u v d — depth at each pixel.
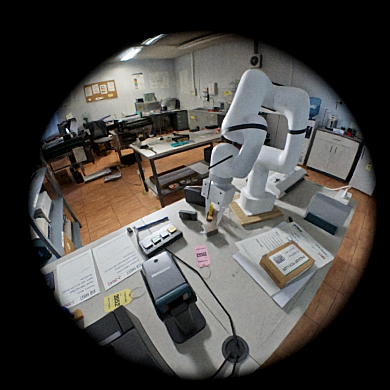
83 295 0.422
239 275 0.477
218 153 0.412
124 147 3.521
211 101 4.868
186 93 5.614
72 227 1.728
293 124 0.397
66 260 0.524
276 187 0.757
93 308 0.395
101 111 4.739
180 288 0.255
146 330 0.359
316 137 2.652
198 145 2.086
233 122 0.385
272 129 3.749
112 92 4.645
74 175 2.868
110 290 0.443
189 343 0.336
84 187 2.825
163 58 5.017
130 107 5.268
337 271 1.316
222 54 3.753
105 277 0.476
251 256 0.518
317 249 0.520
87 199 2.478
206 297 0.427
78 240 1.602
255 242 0.565
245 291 0.436
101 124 4.223
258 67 3.193
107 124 4.543
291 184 0.809
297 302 0.397
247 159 0.382
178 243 0.587
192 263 0.517
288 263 0.440
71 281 0.456
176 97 6.146
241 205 0.708
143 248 0.549
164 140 2.170
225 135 0.423
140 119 3.505
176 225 0.664
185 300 0.276
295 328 0.995
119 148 3.610
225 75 4.035
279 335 0.336
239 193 0.843
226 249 0.557
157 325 0.370
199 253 0.547
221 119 4.300
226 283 0.458
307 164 3.005
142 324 0.370
